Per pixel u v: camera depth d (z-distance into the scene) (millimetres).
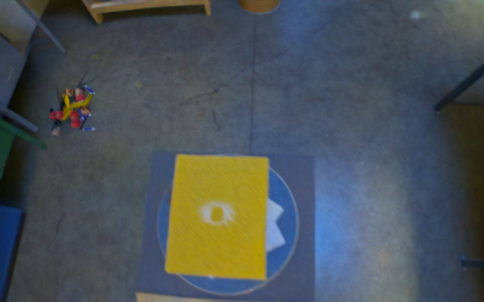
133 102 2055
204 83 2083
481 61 2094
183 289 1086
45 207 1792
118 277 1618
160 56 2198
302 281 1080
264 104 1999
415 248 1602
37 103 2113
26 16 2331
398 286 1529
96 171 1873
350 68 2087
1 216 1529
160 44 2246
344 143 1873
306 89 2031
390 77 2050
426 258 1575
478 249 1567
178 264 823
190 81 2095
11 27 2179
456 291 1489
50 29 2429
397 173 1782
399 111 1943
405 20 2270
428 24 2253
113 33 2333
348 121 1929
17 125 1878
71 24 2428
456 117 1910
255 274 808
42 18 2502
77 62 2240
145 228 1180
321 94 2012
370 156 1832
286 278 1087
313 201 1194
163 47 2231
